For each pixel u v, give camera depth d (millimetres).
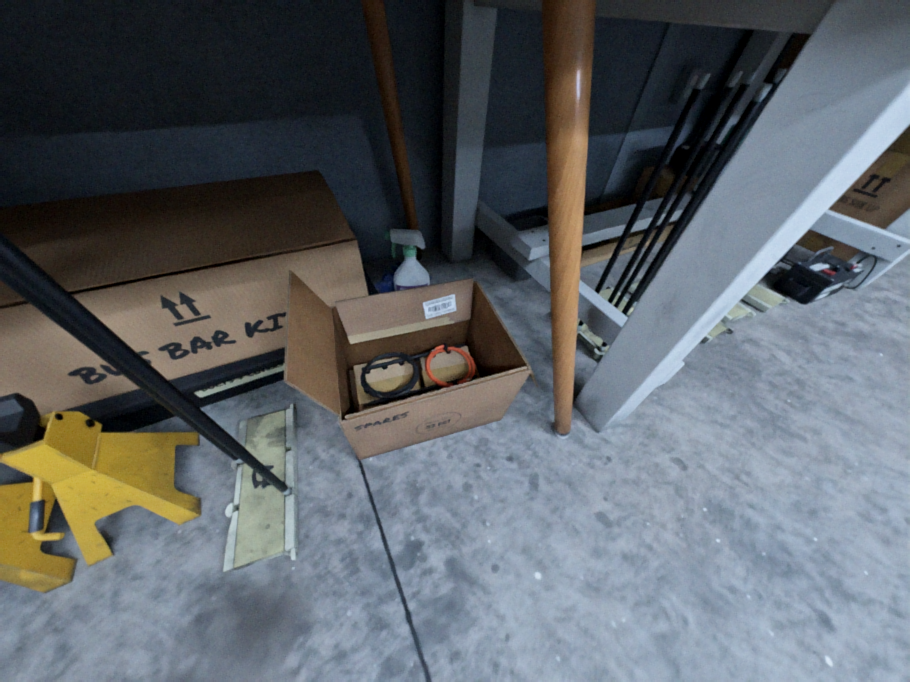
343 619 483
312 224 581
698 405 772
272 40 658
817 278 1007
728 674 459
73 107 601
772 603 517
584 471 651
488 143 1026
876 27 248
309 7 649
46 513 515
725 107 1277
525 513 593
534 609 500
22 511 492
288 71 700
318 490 606
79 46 558
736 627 495
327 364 498
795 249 1314
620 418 700
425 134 920
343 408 582
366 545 548
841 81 270
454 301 708
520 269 1047
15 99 566
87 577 504
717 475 657
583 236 851
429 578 521
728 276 389
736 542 574
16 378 490
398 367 714
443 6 743
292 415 680
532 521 584
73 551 526
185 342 570
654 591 521
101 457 479
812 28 290
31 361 483
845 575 547
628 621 494
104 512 490
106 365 537
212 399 703
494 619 490
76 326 237
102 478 469
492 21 698
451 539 560
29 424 404
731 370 852
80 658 444
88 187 683
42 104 583
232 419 697
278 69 691
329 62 720
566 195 337
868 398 807
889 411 783
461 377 706
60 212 581
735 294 426
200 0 583
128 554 526
